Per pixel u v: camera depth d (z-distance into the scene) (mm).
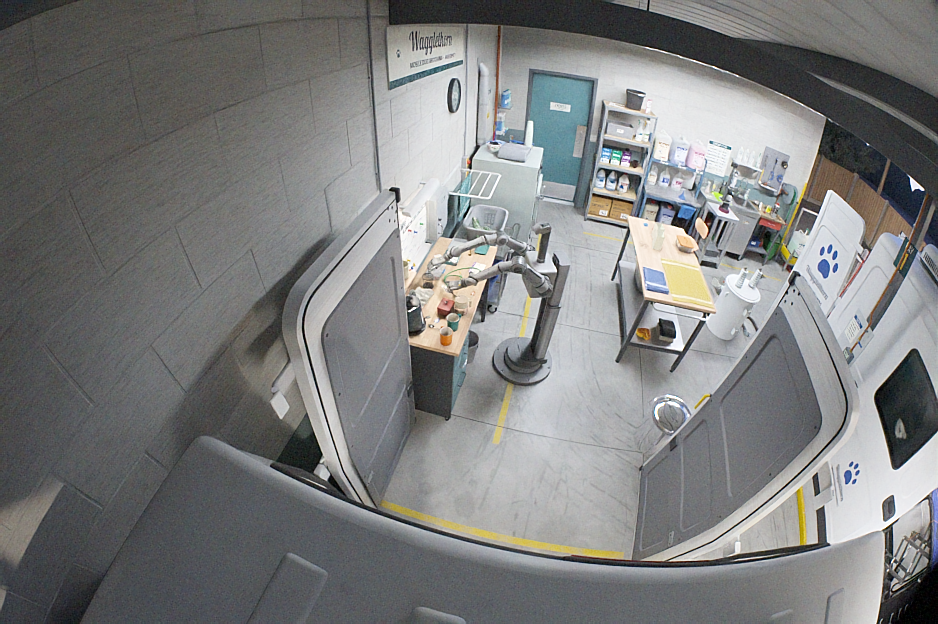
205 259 903
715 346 3162
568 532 1965
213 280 950
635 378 2965
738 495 998
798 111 3105
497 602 346
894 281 1044
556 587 354
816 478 1542
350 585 370
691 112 4000
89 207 528
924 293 801
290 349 1050
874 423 1066
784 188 3824
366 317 1472
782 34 827
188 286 857
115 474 611
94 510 516
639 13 1130
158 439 773
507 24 1377
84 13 345
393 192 1510
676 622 260
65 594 303
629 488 2158
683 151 4115
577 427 2636
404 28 1668
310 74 1132
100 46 423
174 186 747
